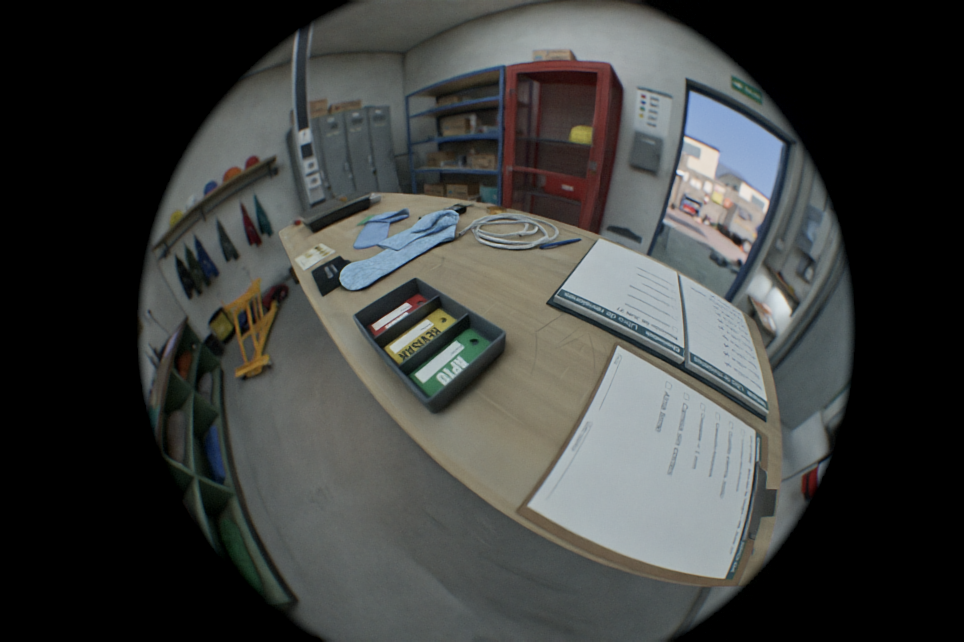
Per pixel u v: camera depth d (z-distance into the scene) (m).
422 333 0.260
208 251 0.877
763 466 0.099
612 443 0.171
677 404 0.191
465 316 0.258
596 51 0.664
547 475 0.156
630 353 0.245
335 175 1.648
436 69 1.393
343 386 1.149
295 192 1.626
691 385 0.207
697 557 0.065
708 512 0.096
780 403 0.719
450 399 0.205
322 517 0.593
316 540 0.487
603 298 0.304
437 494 0.796
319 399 1.064
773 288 0.850
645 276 0.361
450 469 0.162
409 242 0.433
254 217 1.301
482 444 0.179
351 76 1.091
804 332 0.507
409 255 0.399
